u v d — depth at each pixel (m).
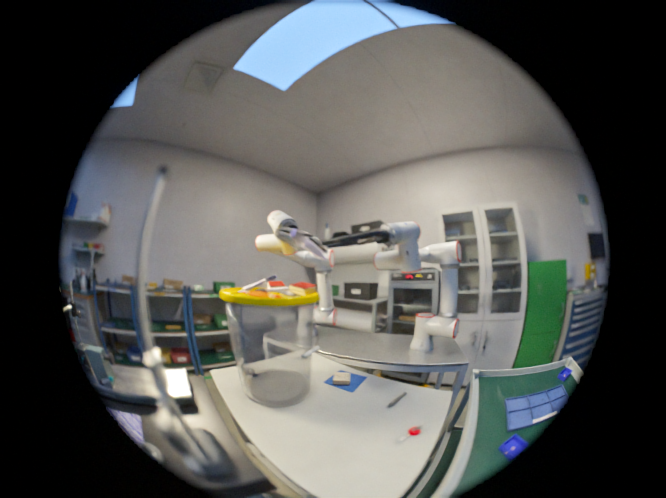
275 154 1.957
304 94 1.008
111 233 0.659
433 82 0.658
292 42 0.358
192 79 0.378
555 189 0.567
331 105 1.172
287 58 0.532
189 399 0.182
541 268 0.661
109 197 0.538
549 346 0.421
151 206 0.112
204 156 1.574
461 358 0.592
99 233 0.481
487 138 1.075
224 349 1.624
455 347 0.734
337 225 2.841
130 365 0.481
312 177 2.639
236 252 2.044
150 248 1.144
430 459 0.266
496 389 0.222
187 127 0.994
